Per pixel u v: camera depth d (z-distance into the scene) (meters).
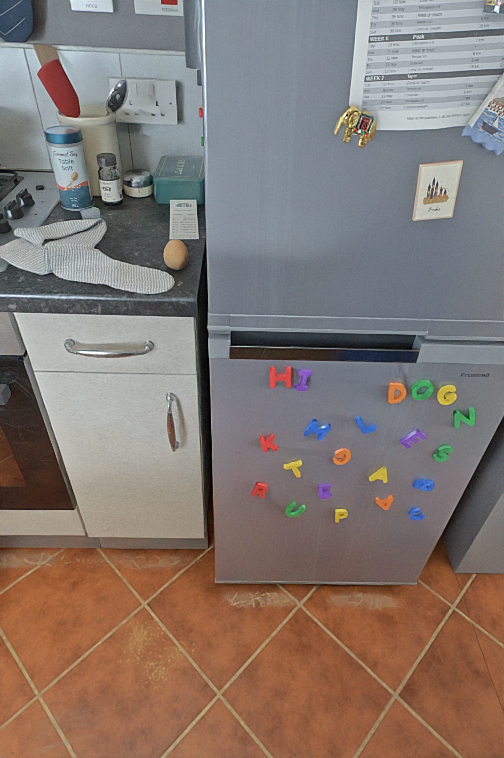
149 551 1.435
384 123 0.583
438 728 1.130
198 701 1.151
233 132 0.588
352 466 1.001
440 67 0.547
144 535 1.292
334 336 0.823
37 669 1.192
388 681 1.198
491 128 0.580
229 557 1.230
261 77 0.552
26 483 1.139
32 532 1.284
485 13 0.518
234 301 0.742
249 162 0.611
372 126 0.575
